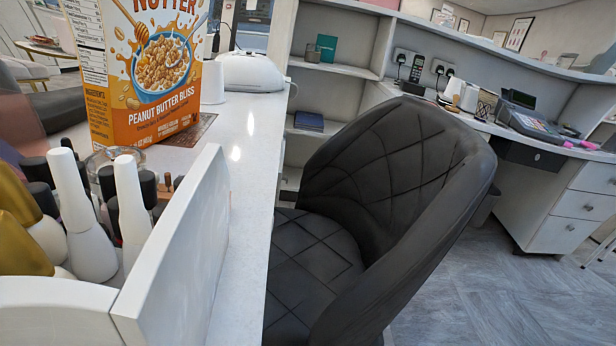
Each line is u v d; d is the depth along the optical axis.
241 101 0.681
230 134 0.501
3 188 0.117
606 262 1.705
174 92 0.427
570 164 1.267
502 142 1.186
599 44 3.320
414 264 0.348
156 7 0.320
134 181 0.120
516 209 1.639
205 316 0.182
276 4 1.339
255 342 0.194
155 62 0.361
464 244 1.633
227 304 0.218
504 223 1.739
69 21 0.277
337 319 0.379
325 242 0.759
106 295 0.077
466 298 1.250
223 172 0.207
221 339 0.189
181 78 0.431
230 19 5.487
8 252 0.092
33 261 0.099
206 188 0.160
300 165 1.870
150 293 0.085
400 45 1.499
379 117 0.704
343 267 0.690
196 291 0.154
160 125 0.422
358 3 1.161
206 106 0.614
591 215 1.378
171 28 0.362
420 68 1.225
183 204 0.125
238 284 0.238
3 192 0.118
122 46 0.296
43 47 2.260
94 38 0.276
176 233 0.112
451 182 0.373
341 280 0.649
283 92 0.819
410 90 1.239
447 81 1.607
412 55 1.495
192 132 0.487
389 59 1.542
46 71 2.068
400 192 0.665
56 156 0.108
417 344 1.009
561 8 3.839
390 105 0.680
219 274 0.235
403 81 1.244
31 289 0.073
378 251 0.684
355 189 0.787
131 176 0.117
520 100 1.261
